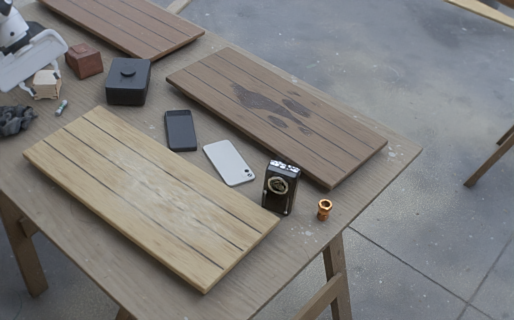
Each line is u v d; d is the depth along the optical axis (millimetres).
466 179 2535
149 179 1267
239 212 1221
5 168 1301
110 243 1175
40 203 1235
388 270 2124
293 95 1543
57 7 1792
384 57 3227
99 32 1696
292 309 1966
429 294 2056
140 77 1506
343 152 1392
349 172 1346
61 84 1554
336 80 3007
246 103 1498
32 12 1834
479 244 2255
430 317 1982
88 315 1868
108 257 1149
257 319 1924
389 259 2163
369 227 2275
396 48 3316
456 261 2181
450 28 3582
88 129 1370
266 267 1169
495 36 3579
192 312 1075
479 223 2341
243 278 1144
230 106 1483
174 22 1772
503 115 2932
